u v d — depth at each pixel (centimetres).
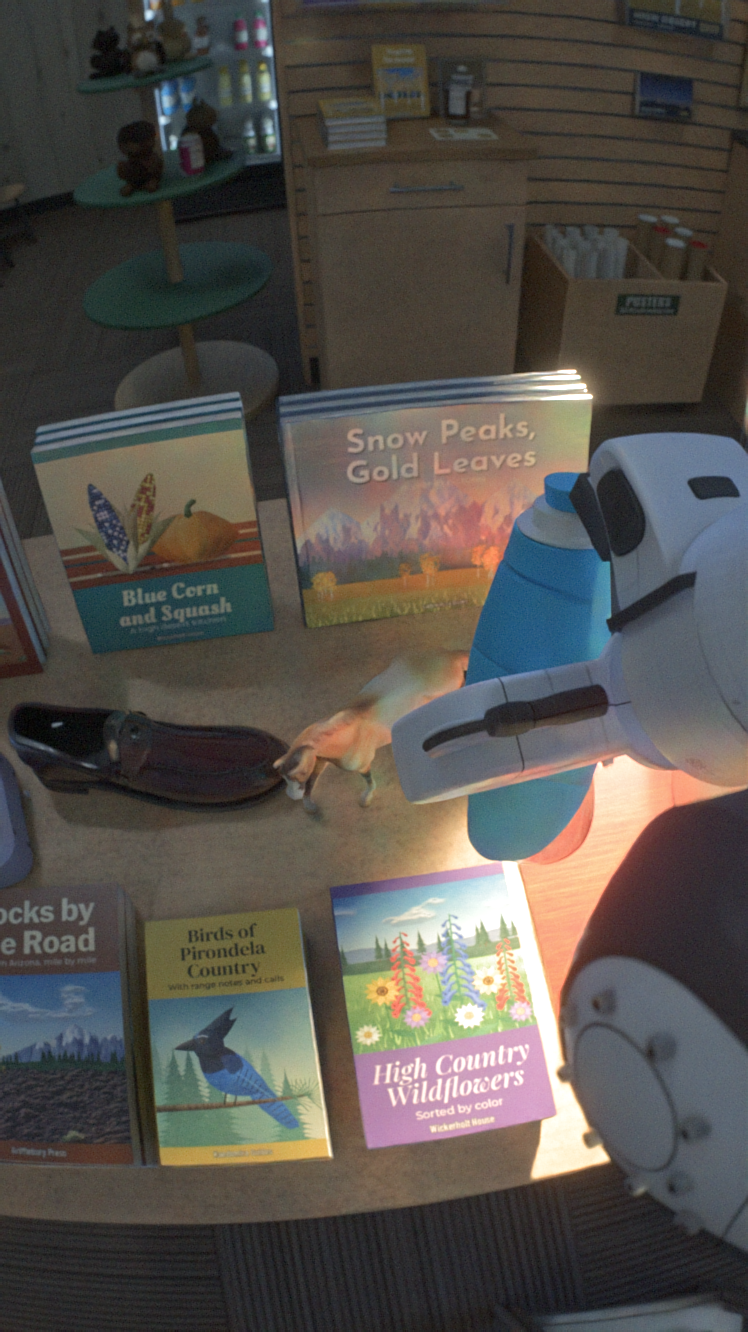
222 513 70.9
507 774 27.5
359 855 65.6
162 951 53.4
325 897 63.3
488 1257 101.1
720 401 241.5
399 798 68.8
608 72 172.4
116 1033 50.6
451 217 169.1
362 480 70.6
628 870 14.7
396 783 69.7
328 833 66.9
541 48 166.2
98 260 326.2
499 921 55.6
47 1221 102.8
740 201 197.1
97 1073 48.6
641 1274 96.1
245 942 53.9
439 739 26.8
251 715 74.5
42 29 294.8
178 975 52.3
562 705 26.5
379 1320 94.0
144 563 73.0
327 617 79.5
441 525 74.7
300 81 168.5
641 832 16.0
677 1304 82.3
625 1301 93.1
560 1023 14.2
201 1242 102.9
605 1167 110.0
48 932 55.4
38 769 66.2
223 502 70.2
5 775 66.5
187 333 228.1
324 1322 93.8
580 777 40.7
